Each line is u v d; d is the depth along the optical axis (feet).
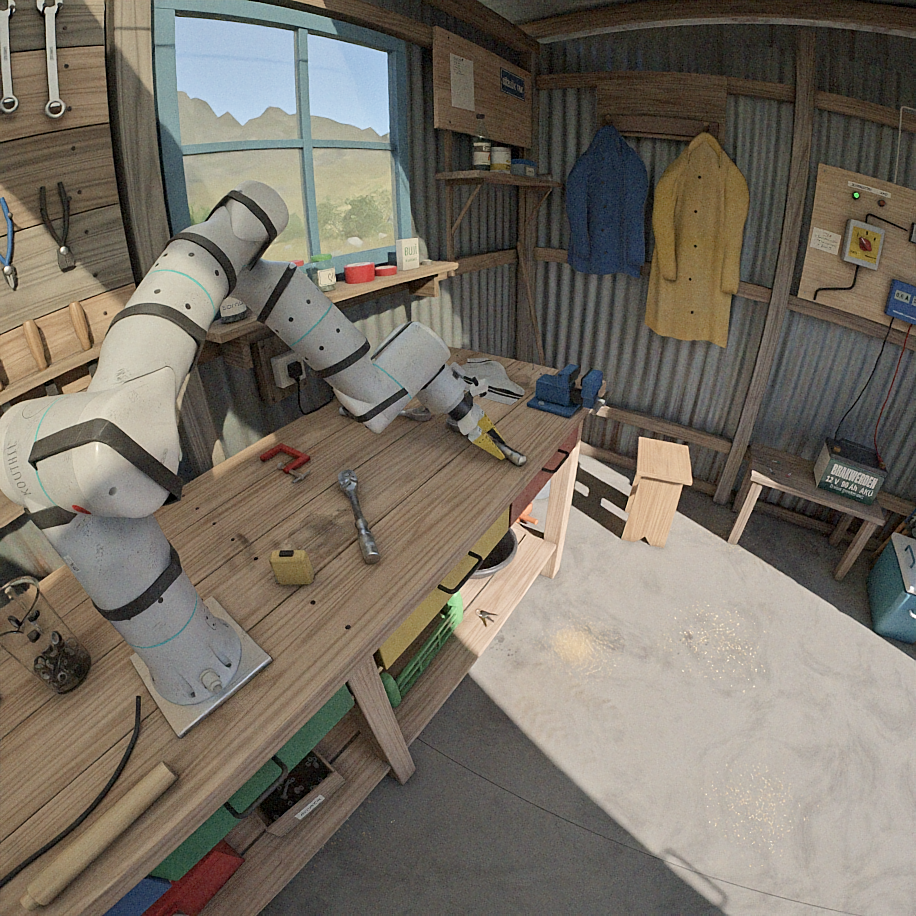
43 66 1.080
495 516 2.829
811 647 4.392
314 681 1.721
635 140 5.232
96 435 0.842
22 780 0.979
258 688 1.660
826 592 5.115
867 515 4.586
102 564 1.103
